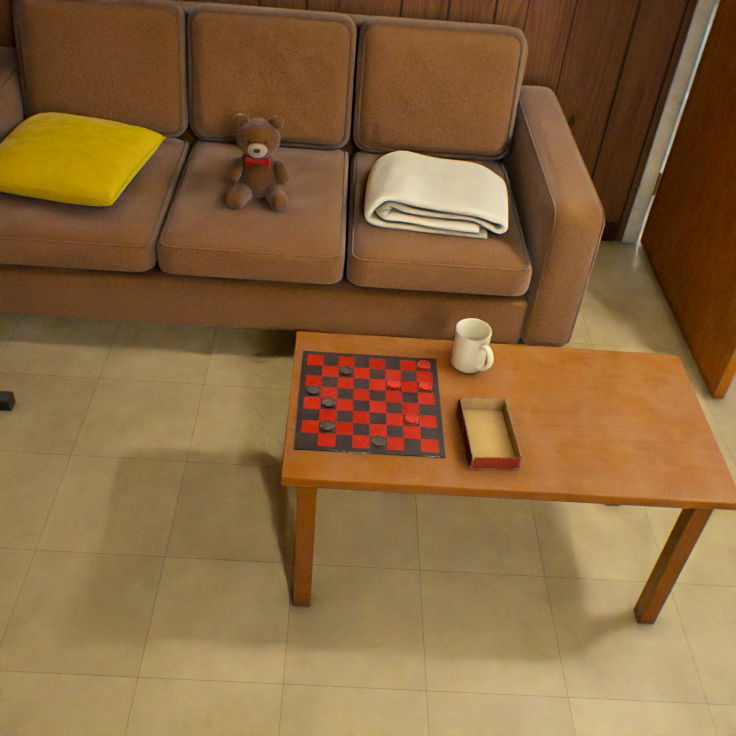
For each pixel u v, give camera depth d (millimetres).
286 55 2503
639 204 3116
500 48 2503
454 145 2648
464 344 1801
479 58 2512
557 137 2485
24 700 1693
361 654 1824
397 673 1796
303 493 1655
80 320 2631
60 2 2459
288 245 2255
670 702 1789
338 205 2440
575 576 2021
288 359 2559
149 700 1712
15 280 2329
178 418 2333
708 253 2627
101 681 1735
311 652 1819
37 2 2456
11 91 2545
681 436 1746
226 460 2226
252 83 2545
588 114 2909
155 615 1861
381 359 1862
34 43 2491
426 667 1811
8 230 2231
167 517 2069
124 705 1700
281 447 2277
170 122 2618
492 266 2270
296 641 1837
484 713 1741
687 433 1754
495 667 1823
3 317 2615
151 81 2548
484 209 2295
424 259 2266
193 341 2592
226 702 1720
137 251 2233
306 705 1727
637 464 1675
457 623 1899
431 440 1681
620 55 2777
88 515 2057
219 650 1807
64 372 2443
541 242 2255
